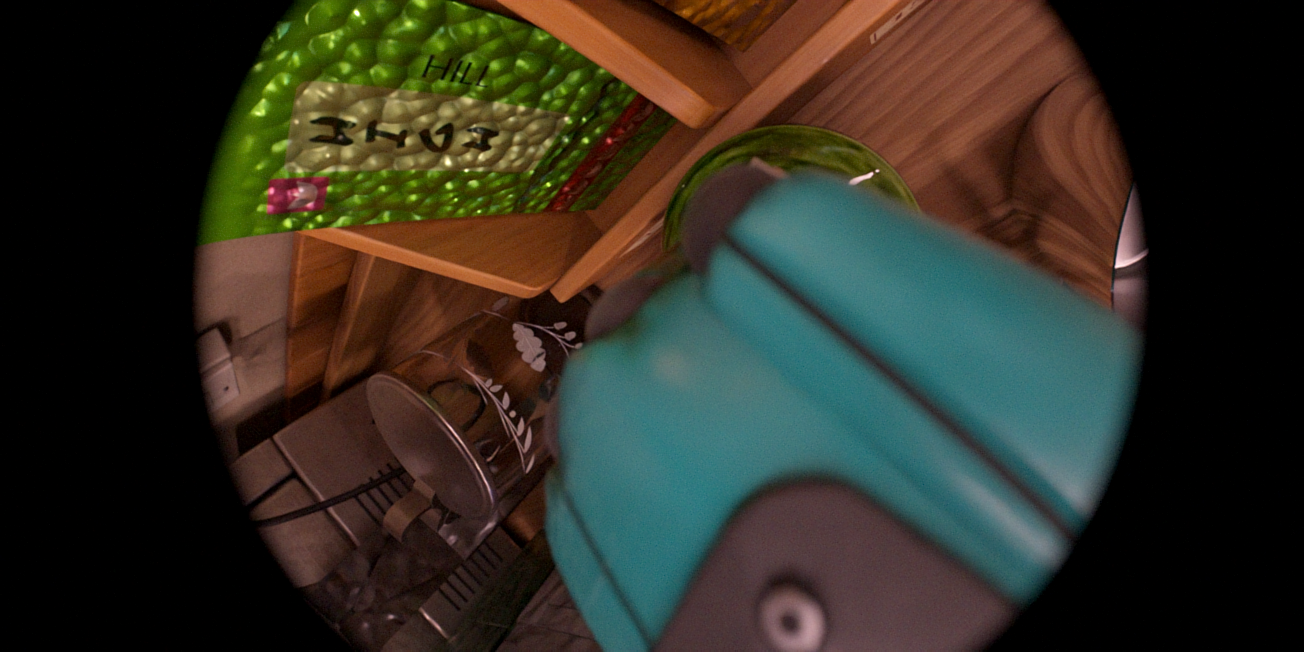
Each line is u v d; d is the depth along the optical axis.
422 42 0.093
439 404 0.172
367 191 0.128
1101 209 0.078
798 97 0.139
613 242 0.176
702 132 0.192
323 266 0.277
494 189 0.168
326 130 0.099
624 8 0.115
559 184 0.191
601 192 0.221
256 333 0.293
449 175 0.145
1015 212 0.157
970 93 0.148
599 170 0.199
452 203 0.161
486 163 0.150
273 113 0.084
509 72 0.117
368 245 0.149
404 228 0.158
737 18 0.145
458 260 0.169
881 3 0.103
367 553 0.234
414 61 0.097
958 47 0.143
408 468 0.211
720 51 0.169
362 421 0.445
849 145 0.113
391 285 0.336
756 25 0.155
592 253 0.183
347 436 0.427
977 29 0.137
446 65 0.103
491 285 0.181
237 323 0.260
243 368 0.315
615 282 0.266
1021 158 0.137
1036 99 0.137
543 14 0.093
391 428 0.194
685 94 0.117
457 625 0.403
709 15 0.136
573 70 0.131
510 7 0.090
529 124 0.143
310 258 0.257
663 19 0.136
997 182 0.156
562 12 0.093
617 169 0.207
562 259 0.209
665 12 0.143
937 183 0.166
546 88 0.132
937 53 0.147
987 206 0.161
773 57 0.166
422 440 0.180
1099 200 0.079
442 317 0.375
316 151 0.102
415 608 0.233
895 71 0.157
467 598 0.425
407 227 0.160
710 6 0.132
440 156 0.133
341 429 0.426
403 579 0.235
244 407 0.374
